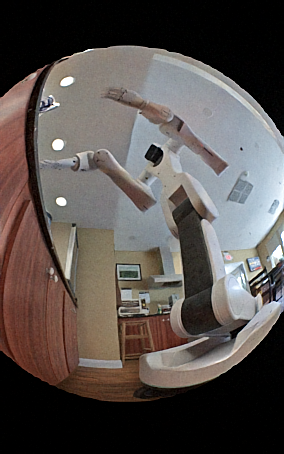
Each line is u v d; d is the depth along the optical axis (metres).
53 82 0.825
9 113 0.154
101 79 0.948
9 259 0.295
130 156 2.210
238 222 3.503
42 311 0.490
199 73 0.887
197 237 0.524
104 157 0.704
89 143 1.534
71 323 1.134
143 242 3.788
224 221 3.426
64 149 1.544
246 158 2.100
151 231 3.505
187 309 0.384
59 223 1.776
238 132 1.725
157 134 1.951
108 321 1.670
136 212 3.060
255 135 1.629
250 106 0.867
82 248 2.278
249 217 3.385
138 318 2.390
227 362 0.117
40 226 0.595
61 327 0.754
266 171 2.218
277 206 3.066
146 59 0.688
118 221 3.212
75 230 1.785
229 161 2.214
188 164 2.321
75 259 1.994
